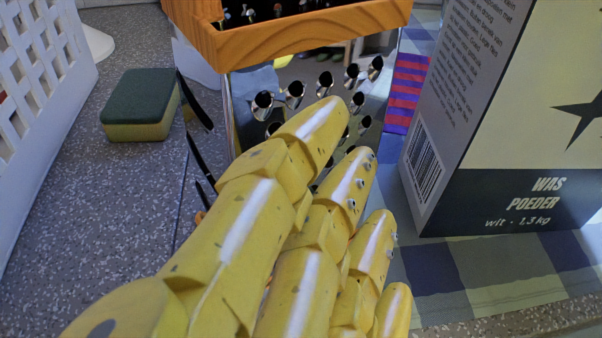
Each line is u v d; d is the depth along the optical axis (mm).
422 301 240
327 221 76
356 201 89
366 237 97
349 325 72
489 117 187
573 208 259
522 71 165
